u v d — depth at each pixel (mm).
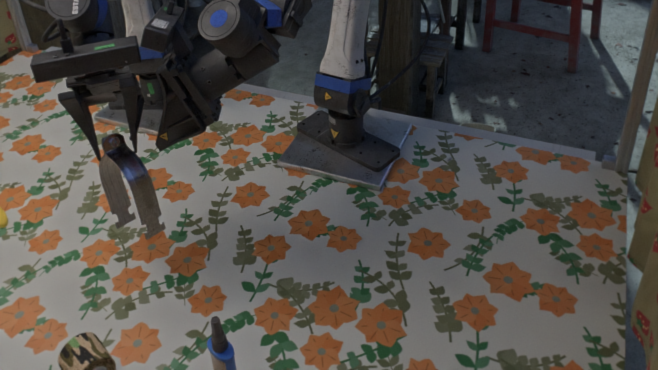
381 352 770
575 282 844
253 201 1024
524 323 793
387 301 835
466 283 853
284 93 1317
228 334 806
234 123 1225
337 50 1021
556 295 827
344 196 1021
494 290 840
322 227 963
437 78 2892
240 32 729
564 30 3409
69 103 783
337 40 1019
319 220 977
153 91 1248
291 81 3113
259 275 888
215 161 1123
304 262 904
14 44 1568
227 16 729
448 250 907
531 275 859
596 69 3035
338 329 802
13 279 909
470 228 942
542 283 846
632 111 972
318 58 3303
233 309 839
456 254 899
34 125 1263
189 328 817
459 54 3248
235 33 723
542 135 2604
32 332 827
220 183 1069
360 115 1057
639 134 2570
